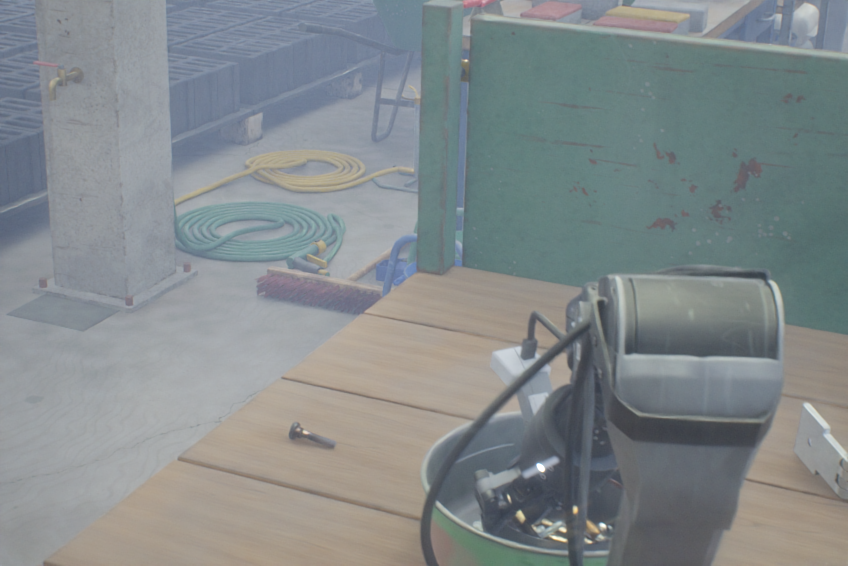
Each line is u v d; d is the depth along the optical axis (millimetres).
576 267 1896
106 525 1307
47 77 3910
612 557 814
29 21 6145
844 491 1381
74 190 3997
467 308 1818
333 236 4585
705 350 696
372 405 1552
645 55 1768
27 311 3982
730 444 705
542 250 1909
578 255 1890
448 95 1837
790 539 1317
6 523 2943
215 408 3460
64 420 3380
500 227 1923
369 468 1421
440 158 1868
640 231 1844
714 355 697
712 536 743
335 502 1357
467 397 1577
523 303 1839
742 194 1774
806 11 6299
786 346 1732
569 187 1864
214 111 5407
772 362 696
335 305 4054
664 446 708
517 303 1838
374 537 1300
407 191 5096
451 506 1330
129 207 3979
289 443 1465
